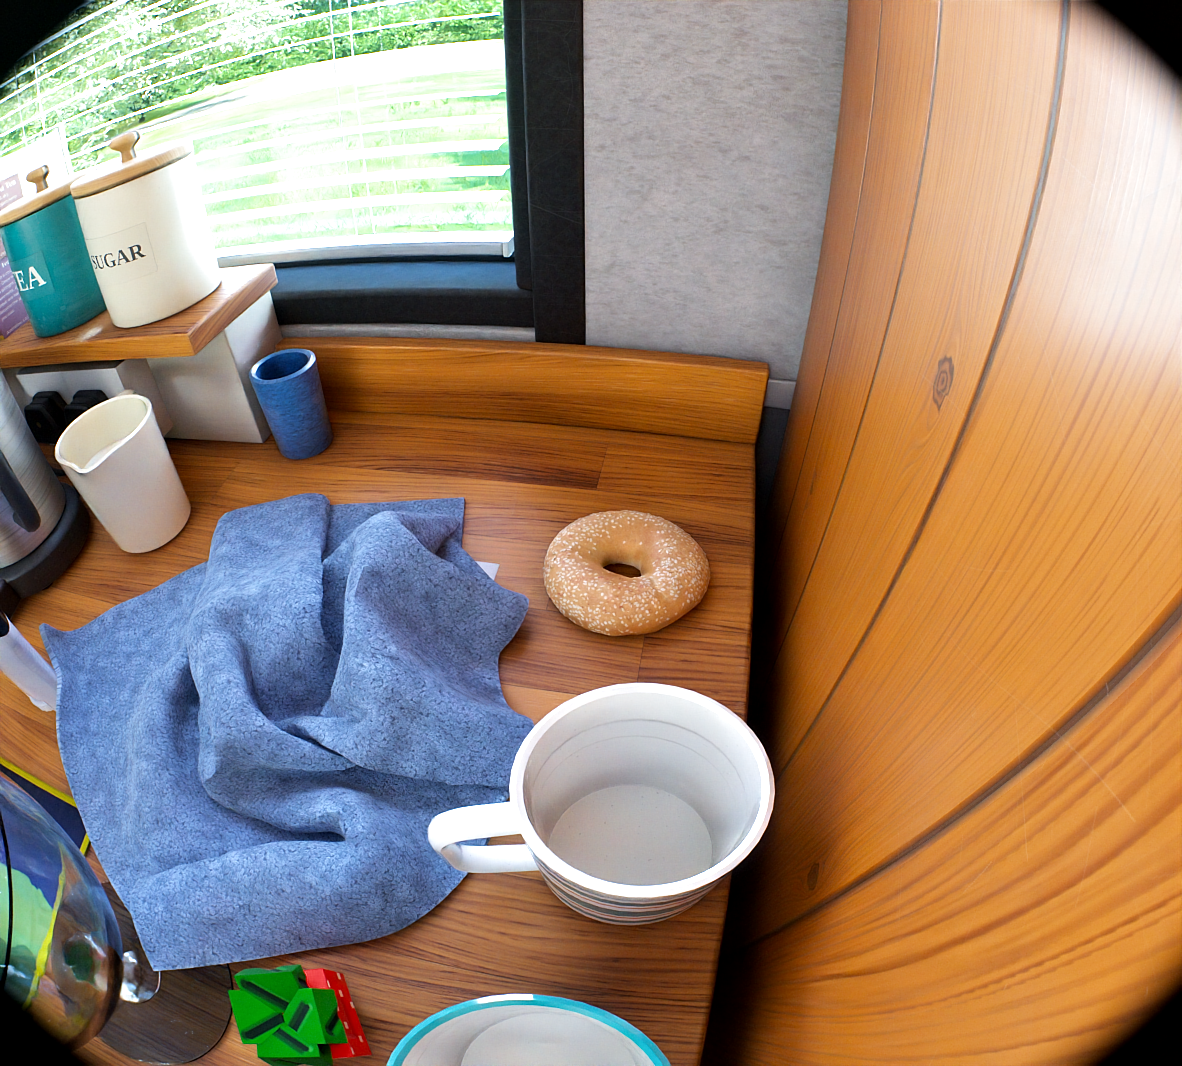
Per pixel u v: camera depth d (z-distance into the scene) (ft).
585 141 1.140
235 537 1.256
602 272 1.366
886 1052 0.336
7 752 0.930
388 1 0.959
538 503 1.432
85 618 1.189
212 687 0.909
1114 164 0.237
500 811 0.695
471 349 1.492
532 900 0.852
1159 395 0.234
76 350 1.232
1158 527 0.234
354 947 0.779
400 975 0.753
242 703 0.894
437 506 1.407
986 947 0.286
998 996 0.246
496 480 1.484
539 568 1.304
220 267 1.511
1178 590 0.213
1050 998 0.201
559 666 1.147
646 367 1.459
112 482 1.146
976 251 0.462
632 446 1.566
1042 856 0.270
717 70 0.982
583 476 1.492
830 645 0.879
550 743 0.759
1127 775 0.221
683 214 1.234
